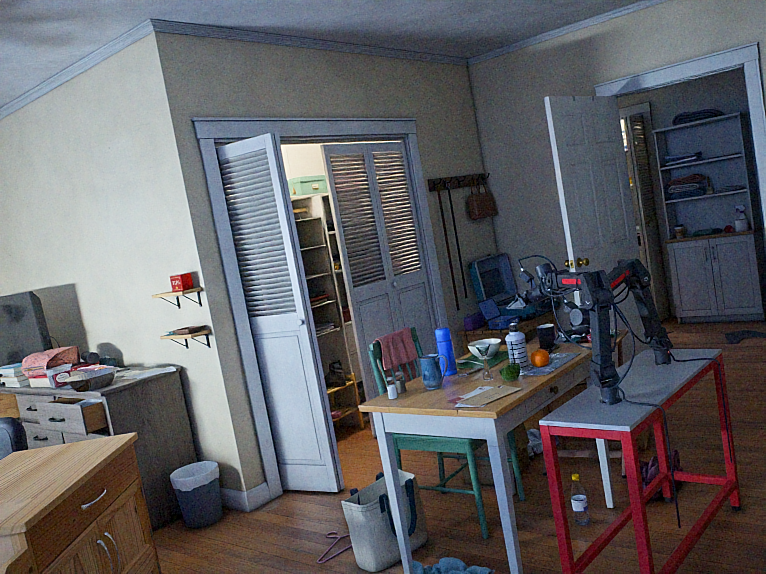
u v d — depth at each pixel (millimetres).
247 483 3807
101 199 4183
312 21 4046
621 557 2664
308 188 4994
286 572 3022
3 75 4001
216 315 3737
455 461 4005
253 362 3879
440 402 2546
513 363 2790
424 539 3054
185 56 3710
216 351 3728
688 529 2781
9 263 5159
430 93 5428
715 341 5656
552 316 5689
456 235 5464
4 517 1659
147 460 3746
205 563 3247
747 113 6121
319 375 3783
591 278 2341
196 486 3643
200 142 3722
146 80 3689
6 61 3763
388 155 5044
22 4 3036
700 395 4389
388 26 4432
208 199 3756
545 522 3063
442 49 5325
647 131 6701
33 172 4667
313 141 4439
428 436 3095
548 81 5457
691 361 2706
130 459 2238
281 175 3680
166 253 3857
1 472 2074
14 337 4484
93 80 4008
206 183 3754
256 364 3894
